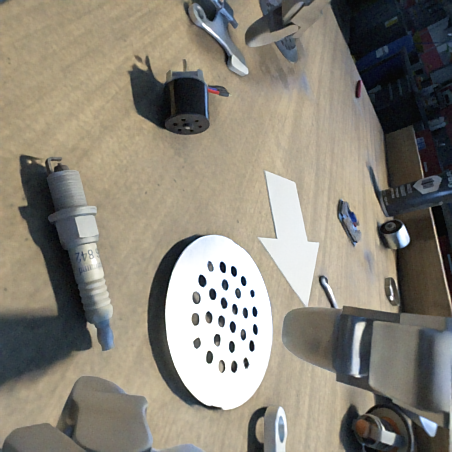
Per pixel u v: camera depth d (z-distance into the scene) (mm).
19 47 159
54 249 148
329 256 412
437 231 3183
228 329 215
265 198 318
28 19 166
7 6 159
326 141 531
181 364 177
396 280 675
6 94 148
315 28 676
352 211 547
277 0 515
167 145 225
